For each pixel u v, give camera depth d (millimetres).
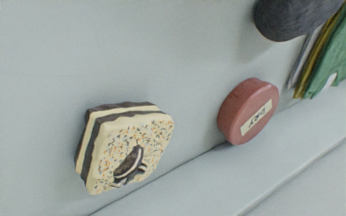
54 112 253
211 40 329
